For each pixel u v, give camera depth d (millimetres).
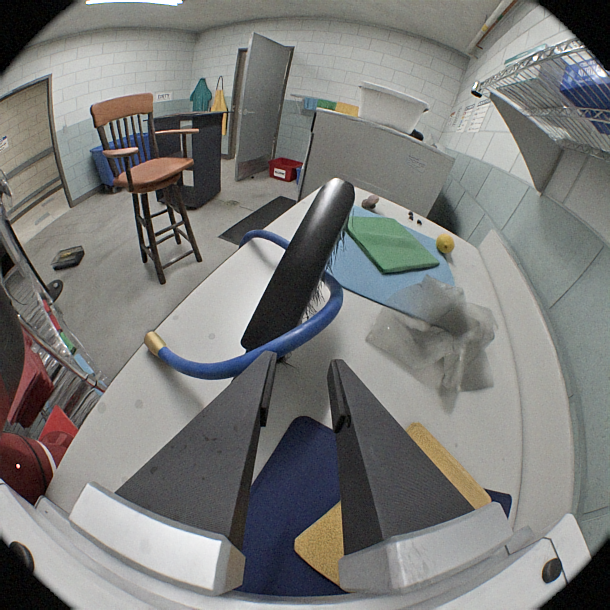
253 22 1359
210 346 245
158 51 1326
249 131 2278
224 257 1652
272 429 201
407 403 243
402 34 1109
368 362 273
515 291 392
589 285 173
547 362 233
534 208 368
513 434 221
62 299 1052
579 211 195
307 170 1018
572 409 147
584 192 169
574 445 110
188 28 1258
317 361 261
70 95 752
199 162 1700
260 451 184
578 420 125
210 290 297
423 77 1486
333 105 2033
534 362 267
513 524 115
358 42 1401
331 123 800
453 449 207
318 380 246
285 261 194
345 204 209
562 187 243
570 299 221
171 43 1358
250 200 2354
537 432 190
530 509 108
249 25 1406
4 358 60
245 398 61
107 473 121
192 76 2224
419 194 877
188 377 215
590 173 134
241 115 1966
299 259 195
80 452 119
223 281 312
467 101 1077
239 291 306
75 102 901
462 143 1112
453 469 179
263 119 2352
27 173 1267
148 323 1159
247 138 2333
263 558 110
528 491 136
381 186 932
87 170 1770
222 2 723
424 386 263
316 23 1287
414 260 435
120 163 821
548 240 307
